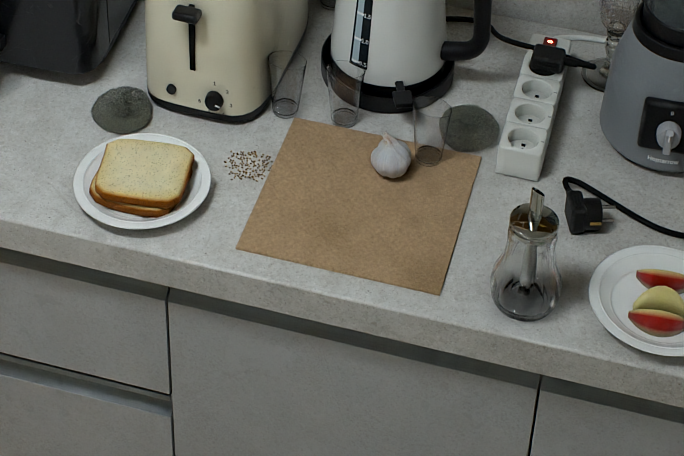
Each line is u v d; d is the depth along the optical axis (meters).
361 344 1.883
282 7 2.032
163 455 2.102
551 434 1.879
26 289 1.985
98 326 1.988
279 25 2.035
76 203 1.918
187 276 1.864
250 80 2.000
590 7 2.185
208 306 1.919
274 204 1.924
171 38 1.980
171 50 1.990
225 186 1.949
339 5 2.046
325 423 1.977
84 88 2.083
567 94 2.106
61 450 2.156
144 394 2.040
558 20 2.211
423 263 1.856
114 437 2.108
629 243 1.897
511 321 1.796
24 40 2.043
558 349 1.770
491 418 1.891
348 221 1.906
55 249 1.899
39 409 2.117
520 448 1.907
